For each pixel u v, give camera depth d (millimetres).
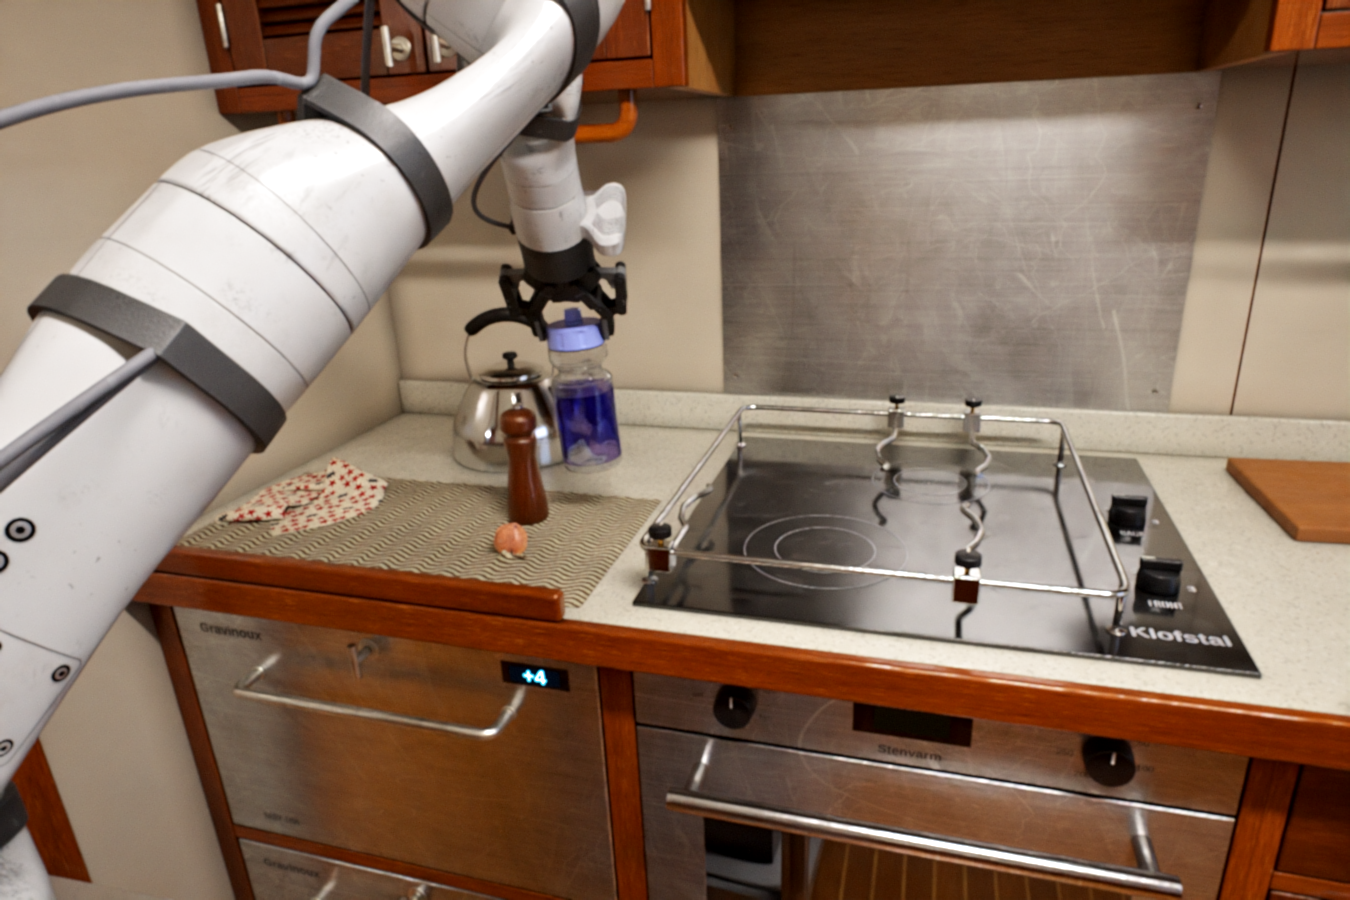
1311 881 740
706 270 1300
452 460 1282
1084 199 1120
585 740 920
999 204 1151
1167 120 1064
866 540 961
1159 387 1172
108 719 1003
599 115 1266
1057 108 1094
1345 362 1103
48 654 286
